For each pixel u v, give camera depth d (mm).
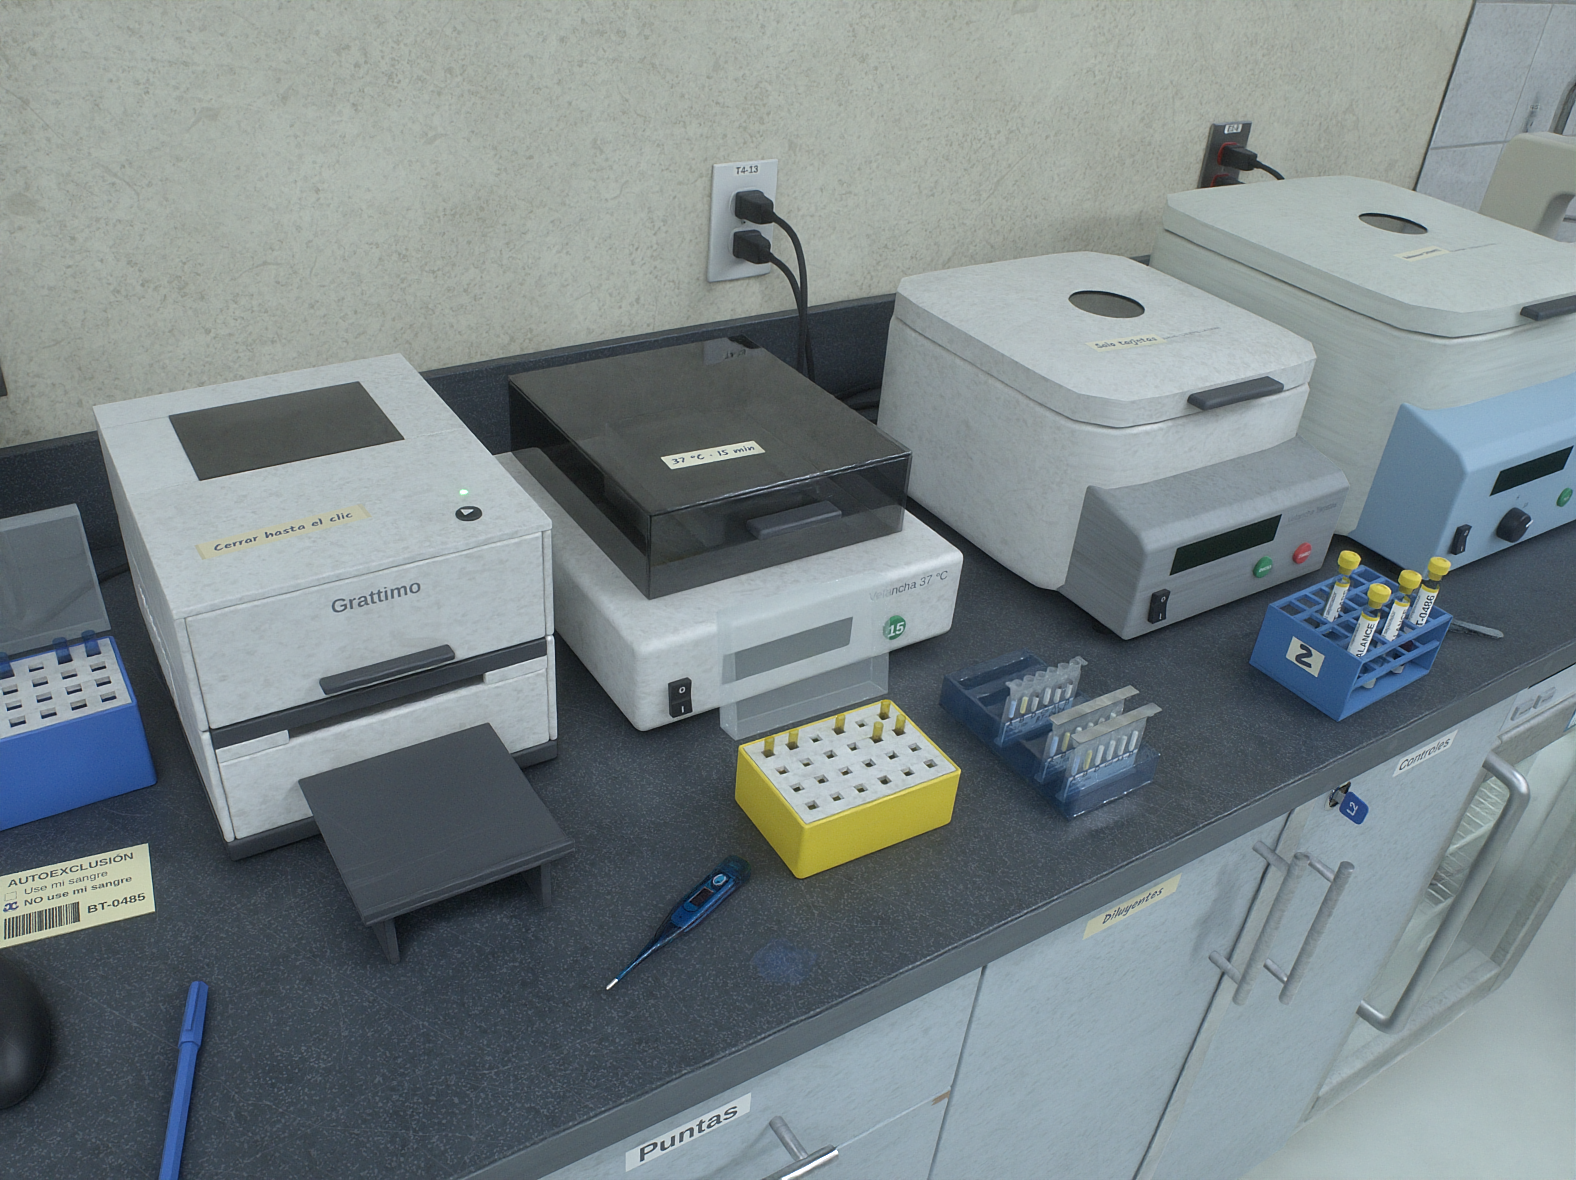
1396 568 1163
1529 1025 1876
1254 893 1045
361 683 741
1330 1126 1712
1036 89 1356
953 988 841
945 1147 975
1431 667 1045
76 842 780
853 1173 911
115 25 881
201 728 712
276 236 1019
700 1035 699
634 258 1207
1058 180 1441
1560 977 1959
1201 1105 1275
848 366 1395
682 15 1104
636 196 1174
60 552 1037
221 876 767
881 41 1224
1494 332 1109
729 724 923
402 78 1007
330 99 986
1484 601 1139
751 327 1299
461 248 1110
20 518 1005
